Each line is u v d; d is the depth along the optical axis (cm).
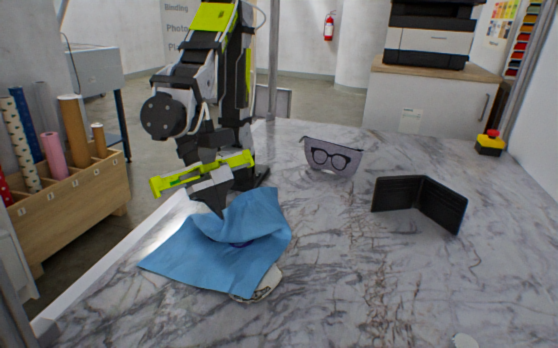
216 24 60.2
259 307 50.8
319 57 627.2
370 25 498.4
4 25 144.9
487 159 110.8
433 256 63.8
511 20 176.9
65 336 44.6
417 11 191.6
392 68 168.4
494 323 50.2
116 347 43.6
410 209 79.2
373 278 57.7
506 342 47.2
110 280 54.1
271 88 134.7
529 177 99.4
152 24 585.1
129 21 531.6
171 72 55.5
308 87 572.2
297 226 70.6
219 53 58.0
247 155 61.8
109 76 227.8
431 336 47.6
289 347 44.9
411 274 59.0
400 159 106.9
